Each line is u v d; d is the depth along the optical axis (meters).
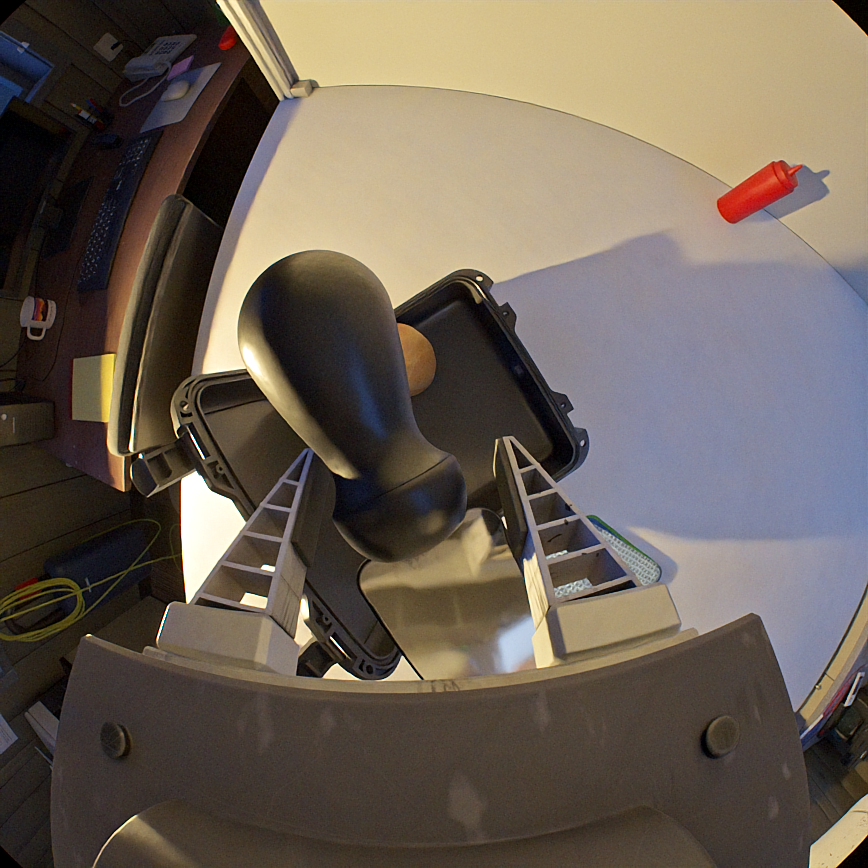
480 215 0.436
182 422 0.199
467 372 0.457
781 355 0.427
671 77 0.237
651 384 0.449
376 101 0.417
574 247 0.434
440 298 0.415
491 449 0.466
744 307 0.424
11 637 0.402
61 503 0.865
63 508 0.875
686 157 0.388
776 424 0.441
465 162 0.426
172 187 0.522
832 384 0.420
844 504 0.443
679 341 0.440
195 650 0.051
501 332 0.395
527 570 0.077
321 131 0.427
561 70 0.310
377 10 0.238
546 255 0.438
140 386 0.422
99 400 0.572
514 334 0.387
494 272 0.445
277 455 0.304
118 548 0.958
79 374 0.569
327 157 0.433
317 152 0.432
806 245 0.390
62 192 0.526
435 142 0.424
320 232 0.448
